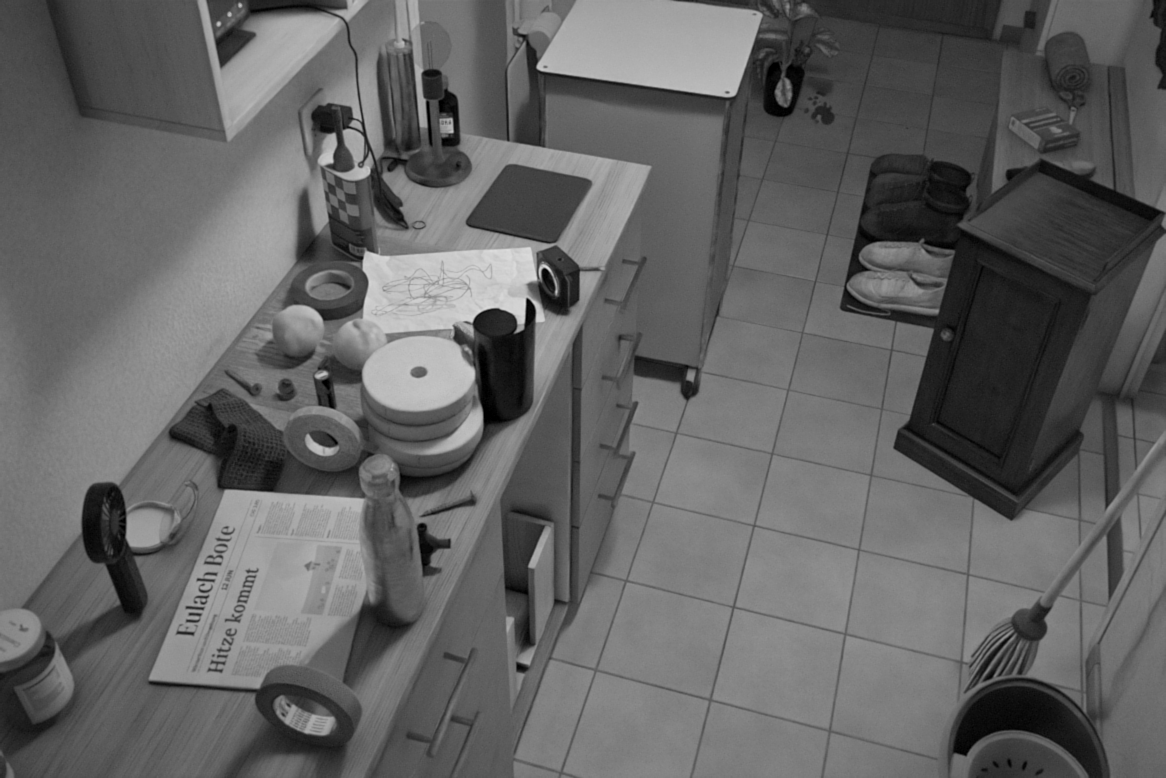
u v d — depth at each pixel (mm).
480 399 1783
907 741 2430
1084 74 3456
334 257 2088
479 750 1957
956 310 2707
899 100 4358
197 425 1769
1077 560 2207
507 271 2069
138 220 1611
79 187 1477
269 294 2014
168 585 1562
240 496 1670
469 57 3675
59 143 1425
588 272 2072
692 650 2584
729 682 2526
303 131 2003
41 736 1397
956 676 2547
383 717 1423
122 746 1390
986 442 2843
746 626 2633
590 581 2717
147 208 1625
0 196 1347
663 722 2453
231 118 1425
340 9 1643
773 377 3237
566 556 2475
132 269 1620
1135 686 2227
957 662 2574
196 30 1320
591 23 2827
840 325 3404
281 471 1709
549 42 2789
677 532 2828
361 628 1517
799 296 3500
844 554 2787
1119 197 2617
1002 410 2762
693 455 3016
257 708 1370
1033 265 2490
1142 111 3235
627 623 2633
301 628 1508
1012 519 2868
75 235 1489
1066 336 2528
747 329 3385
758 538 2819
